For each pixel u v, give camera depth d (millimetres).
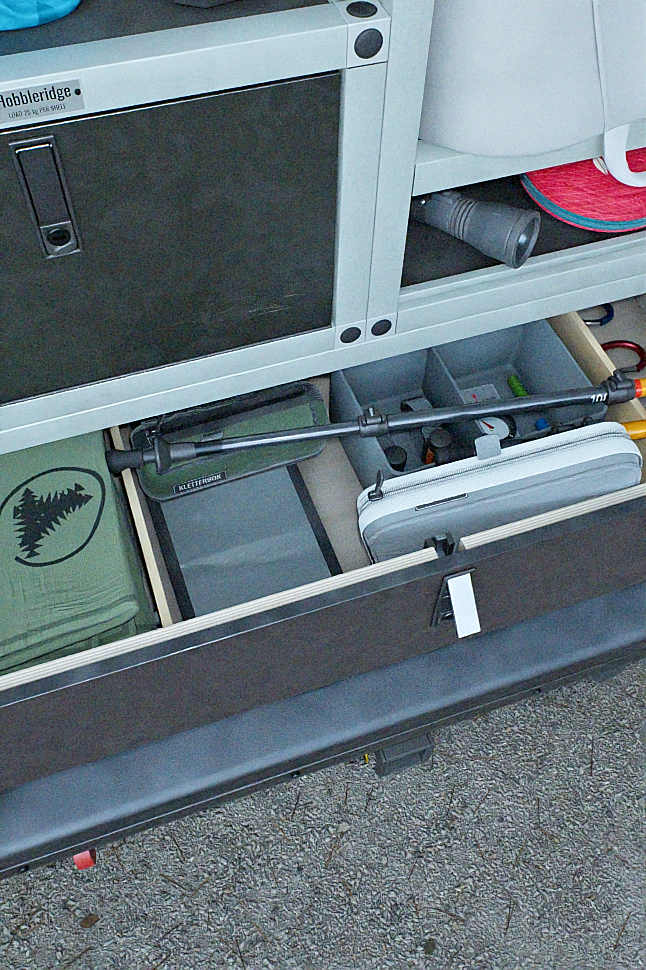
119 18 606
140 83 588
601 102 708
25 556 797
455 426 1019
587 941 1476
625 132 749
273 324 815
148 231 687
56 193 631
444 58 669
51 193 629
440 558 781
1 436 810
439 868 1535
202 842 1550
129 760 1011
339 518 988
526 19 639
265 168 677
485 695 1077
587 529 807
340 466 1027
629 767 1640
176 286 740
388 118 676
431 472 838
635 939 1479
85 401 810
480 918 1492
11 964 1439
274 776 1047
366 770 1626
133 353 785
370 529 837
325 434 864
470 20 641
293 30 599
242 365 843
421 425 872
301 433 862
